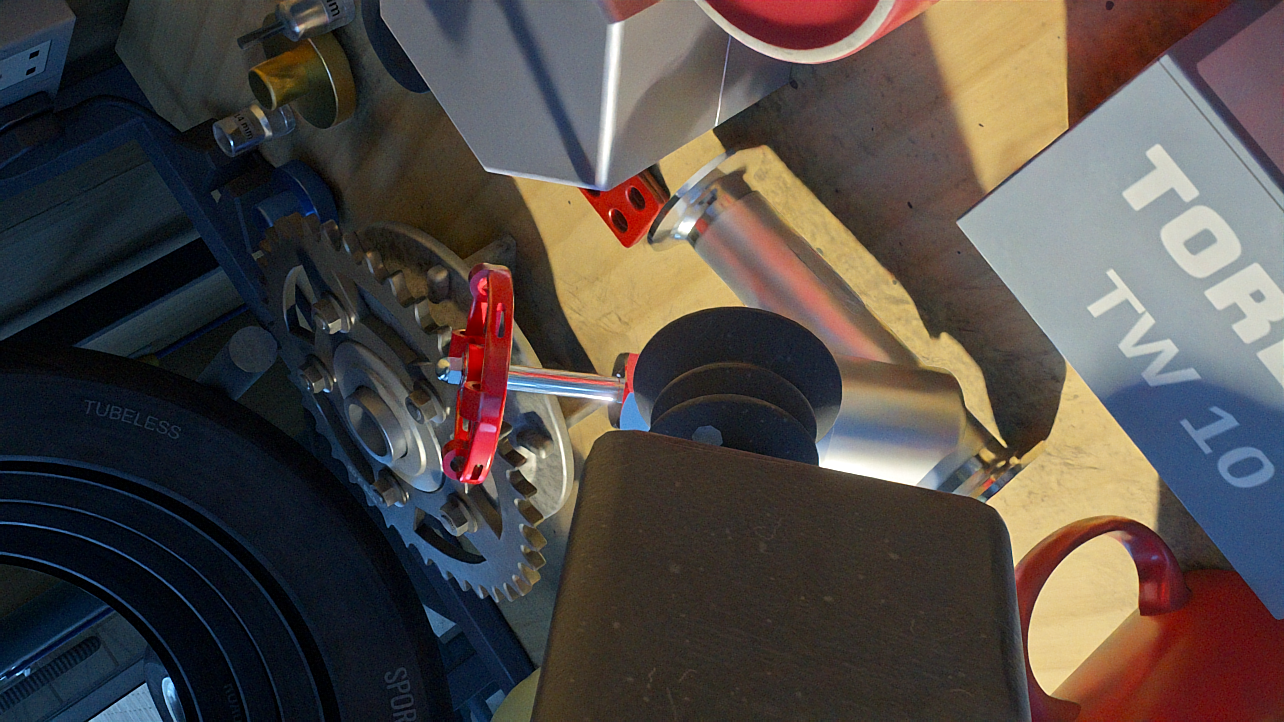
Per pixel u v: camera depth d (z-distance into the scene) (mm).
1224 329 347
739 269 497
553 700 92
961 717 95
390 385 681
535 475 703
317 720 1145
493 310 434
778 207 531
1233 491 371
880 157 479
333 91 708
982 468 471
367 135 748
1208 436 367
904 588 102
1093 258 366
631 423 463
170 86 916
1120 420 387
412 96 692
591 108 432
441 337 619
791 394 169
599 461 108
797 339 172
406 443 698
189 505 1020
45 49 800
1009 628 102
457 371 456
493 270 449
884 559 104
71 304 1616
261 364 991
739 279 499
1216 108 320
